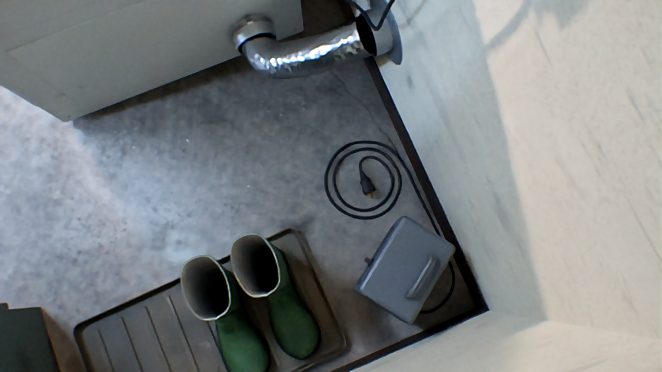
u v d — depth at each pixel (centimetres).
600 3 48.8
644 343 62.3
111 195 143.3
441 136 110.6
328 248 140.6
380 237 141.2
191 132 146.5
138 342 135.8
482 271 120.7
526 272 94.2
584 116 58.3
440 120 107.0
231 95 148.5
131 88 140.4
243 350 129.4
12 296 138.3
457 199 117.4
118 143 146.0
